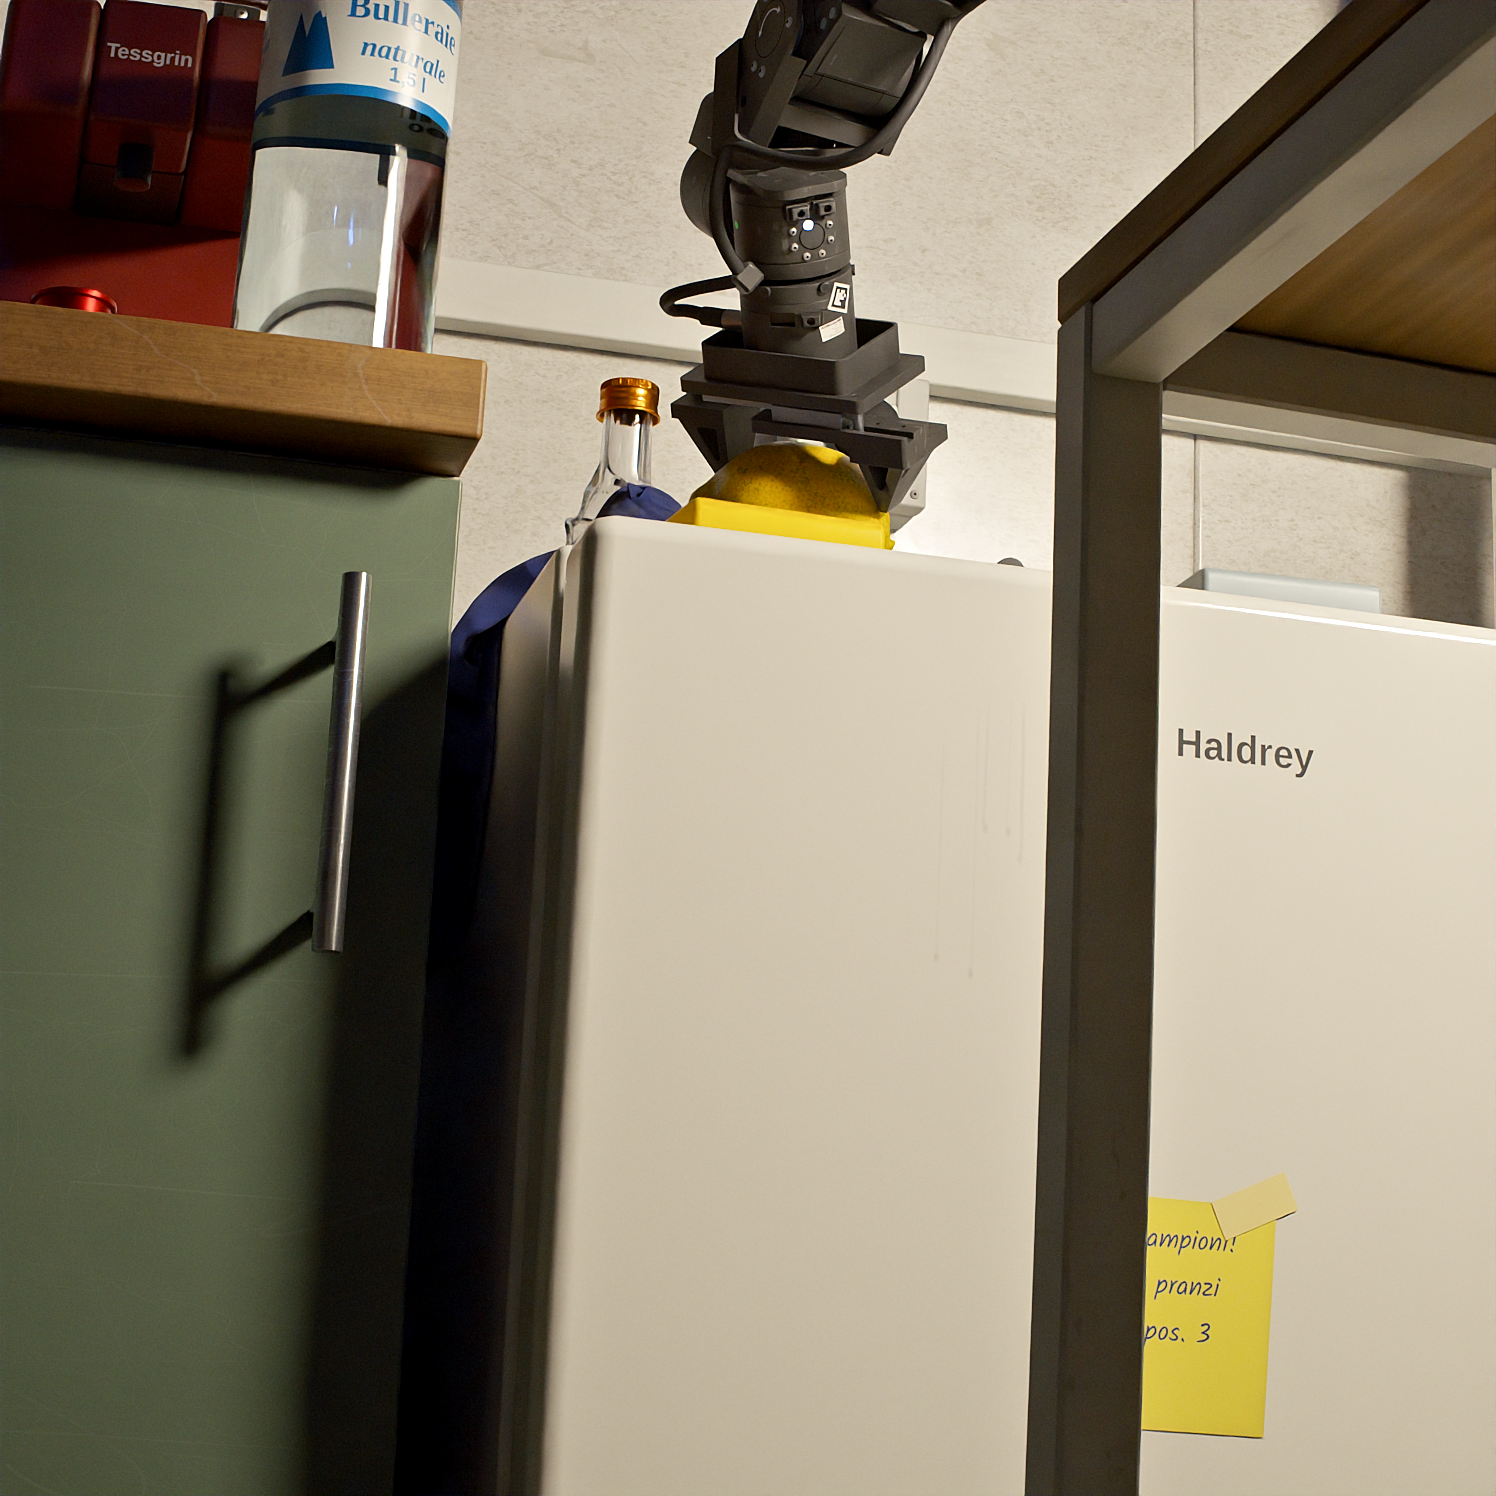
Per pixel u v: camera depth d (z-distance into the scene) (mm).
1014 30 1983
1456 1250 1189
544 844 1197
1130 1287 801
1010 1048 1159
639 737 1149
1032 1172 1150
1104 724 835
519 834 1238
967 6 1398
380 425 1207
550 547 1819
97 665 1185
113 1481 1117
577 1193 1104
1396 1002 1206
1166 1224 1159
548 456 1831
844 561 1187
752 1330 1109
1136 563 849
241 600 1206
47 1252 1130
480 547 1808
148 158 1388
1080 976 817
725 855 1147
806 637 1175
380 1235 1165
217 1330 1140
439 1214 1342
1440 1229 1189
